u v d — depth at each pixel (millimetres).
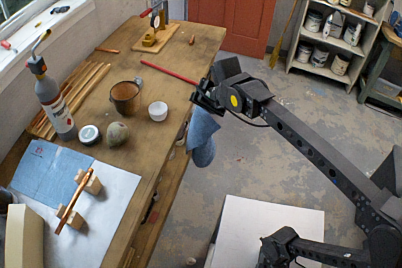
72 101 909
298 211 810
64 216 575
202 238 1444
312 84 2390
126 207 667
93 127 806
